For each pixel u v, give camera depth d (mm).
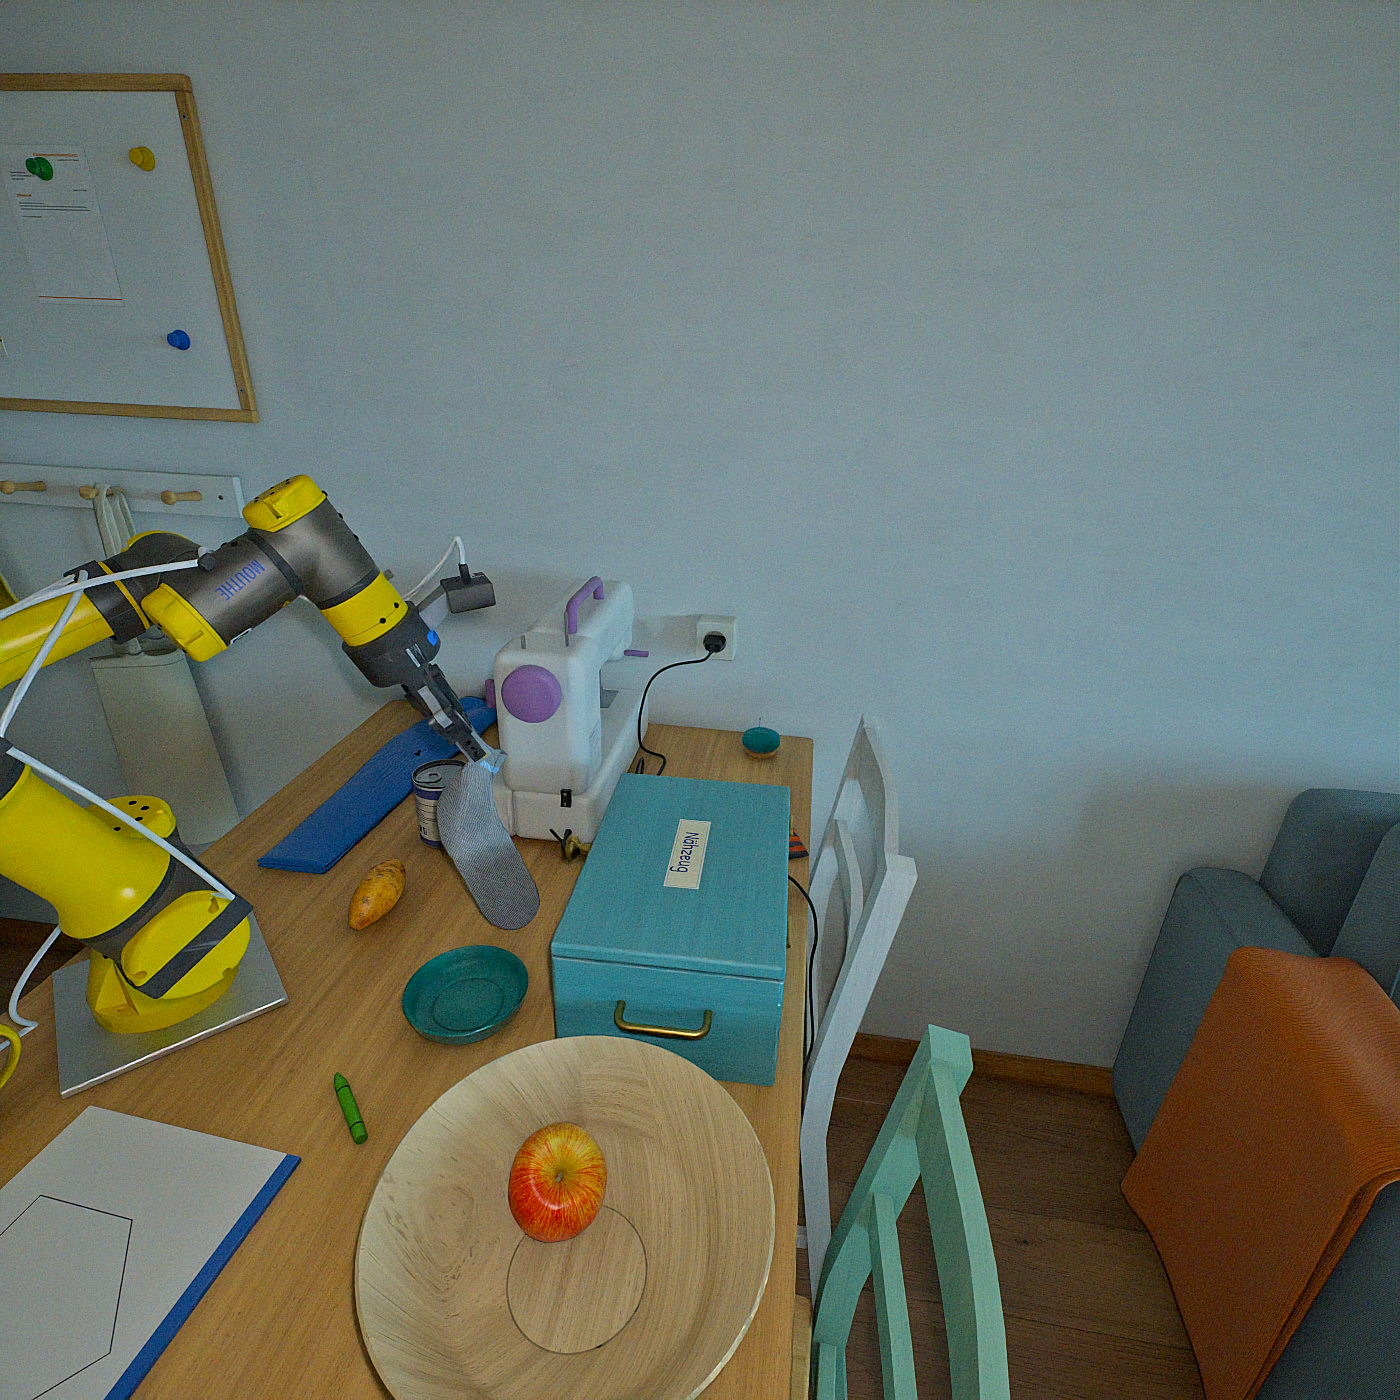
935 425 1158
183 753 1512
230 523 1395
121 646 1494
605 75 1044
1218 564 1180
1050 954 1513
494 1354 523
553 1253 592
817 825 1472
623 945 696
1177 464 1133
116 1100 709
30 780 567
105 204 1193
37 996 815
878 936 901
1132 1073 1442
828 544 1253
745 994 693
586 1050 666
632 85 1044
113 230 1207
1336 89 944
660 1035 685
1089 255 1046
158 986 641
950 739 1360
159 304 1243
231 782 1641
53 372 1315
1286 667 1227
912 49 986
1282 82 949
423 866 1027
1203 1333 1118
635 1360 520
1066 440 1141
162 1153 659
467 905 959
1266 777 1304
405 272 1181
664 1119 644
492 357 1212
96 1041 755
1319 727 1258
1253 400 1087
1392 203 980
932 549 1232
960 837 1437
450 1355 507
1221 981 1162
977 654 1291
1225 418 1100
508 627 1398
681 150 1066
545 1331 546
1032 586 1233
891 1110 711
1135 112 980
